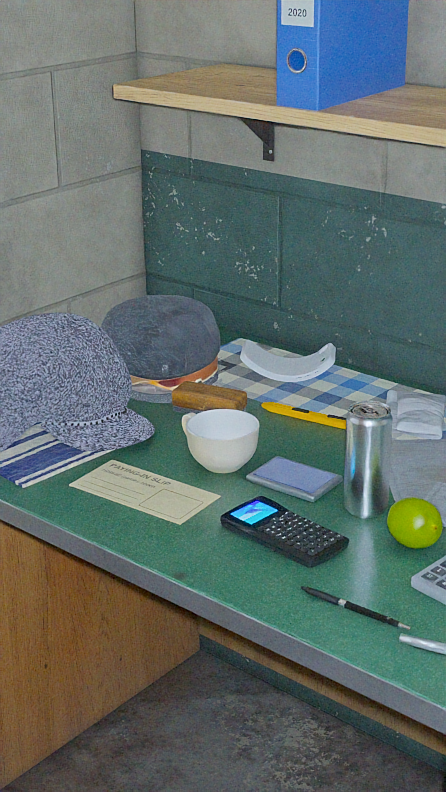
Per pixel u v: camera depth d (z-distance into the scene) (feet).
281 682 7.857
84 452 5.605
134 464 5.514
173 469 5.463
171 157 7.006
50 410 5.419
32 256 6.706
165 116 6.934
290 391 6.253
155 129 7.019
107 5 6.657
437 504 5.115
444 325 6.130
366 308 6.422
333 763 7.236
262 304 6.905
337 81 5.280
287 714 7.660
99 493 5.251
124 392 5.628
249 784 7.079
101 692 7.573
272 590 4.537
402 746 7.307
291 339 6.845
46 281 6.836
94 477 5.390
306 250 6.565
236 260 6.929
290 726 7.553
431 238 6.015
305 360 6.512
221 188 6.828
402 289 6.229
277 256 6.716
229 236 6.905
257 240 6.775
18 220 6.561
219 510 5.108
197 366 6.215
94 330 5.630
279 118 5.331
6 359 5.476
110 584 7.365
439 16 5.599
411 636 4.199
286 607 4.431
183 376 6.204
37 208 6.644
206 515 5.070
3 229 6.495
